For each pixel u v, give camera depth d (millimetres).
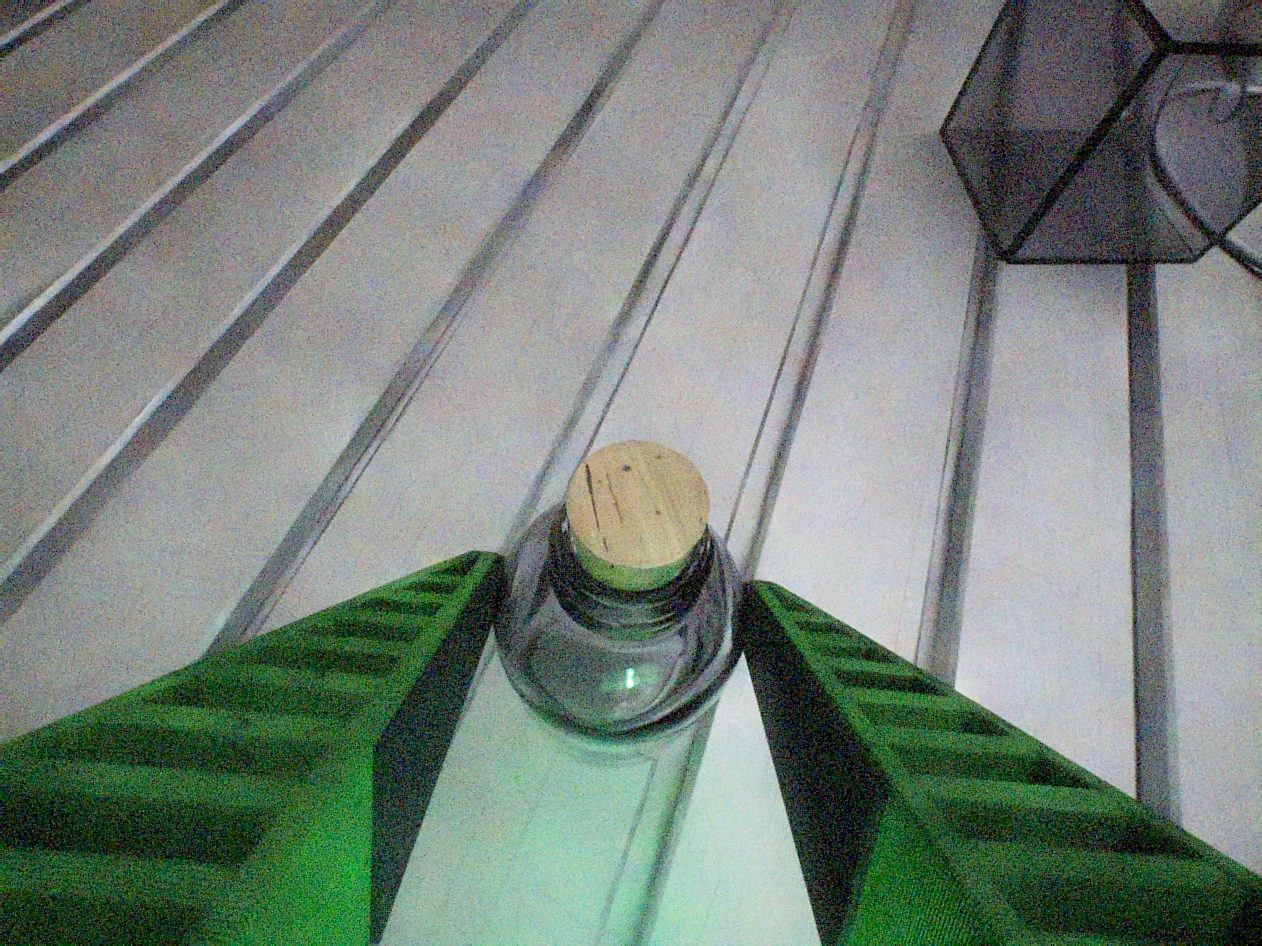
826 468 190
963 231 243
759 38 297
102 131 235
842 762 61
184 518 169
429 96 259
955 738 62
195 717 51
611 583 72
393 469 180
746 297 219
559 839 141
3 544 162
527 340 204
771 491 191
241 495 173
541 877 137
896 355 212
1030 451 198
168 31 266
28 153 230
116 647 153
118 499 170
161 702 54
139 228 220
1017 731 65
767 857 142
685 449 189
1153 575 185
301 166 234
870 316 219
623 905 146
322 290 208
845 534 180
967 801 53
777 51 291
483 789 144
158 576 161
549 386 196
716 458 189
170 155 232
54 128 235
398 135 248
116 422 180
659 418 194
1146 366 223
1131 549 185
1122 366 217
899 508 185
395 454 182
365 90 257
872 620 169
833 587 172
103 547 164
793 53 291
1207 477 198
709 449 190
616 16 295
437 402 191
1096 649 169
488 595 94
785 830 144
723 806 146
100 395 184
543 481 186
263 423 183
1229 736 161
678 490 68
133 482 172
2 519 165
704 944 134
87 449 176
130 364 190
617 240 228
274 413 185
